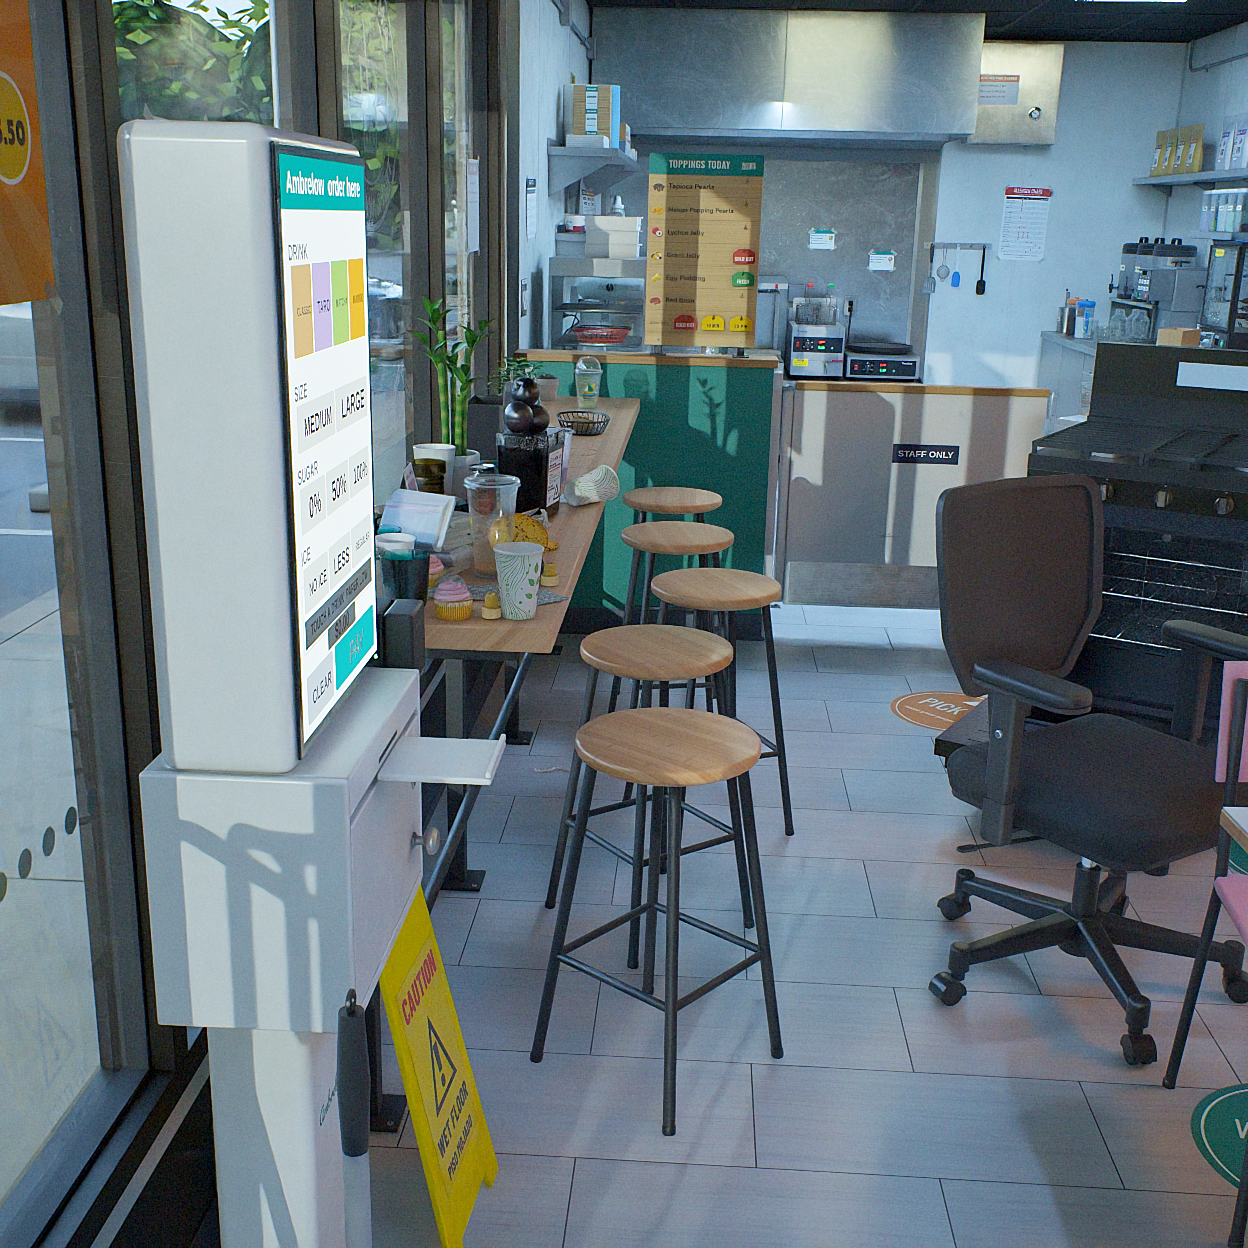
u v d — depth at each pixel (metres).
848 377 8.493
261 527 1.330
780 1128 2.481
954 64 7.547
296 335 1.328
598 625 5.376
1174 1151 2.448
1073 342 8.117
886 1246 2.203
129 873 1.913
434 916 3.195
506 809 3.778
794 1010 2.851
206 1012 1.479
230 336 1.282
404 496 2.468
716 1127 2.479
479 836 3.610
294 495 1.347
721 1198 2.300
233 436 1.307
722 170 4.945
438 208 3.736
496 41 4.601
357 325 1.559
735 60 7.601
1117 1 6.989
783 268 8.943
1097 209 8.745
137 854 1.913
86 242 1.690
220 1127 1.637
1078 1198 2.323
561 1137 2.442
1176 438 4.118
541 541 2.517
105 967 1.964
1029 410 5.113
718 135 8.423
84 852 1.916
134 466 1.772
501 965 2.994
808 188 8.802
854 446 5.184
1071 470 3.958
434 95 3.658
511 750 4.194
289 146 1.291
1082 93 8.566
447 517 2.424
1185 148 7.972
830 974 2.991
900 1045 2.740
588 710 3.096
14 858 3.429
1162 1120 2.532
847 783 4.010
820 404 5.149
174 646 1.368
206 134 1.236
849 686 4.849
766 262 8.939
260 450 1.310
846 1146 2.437
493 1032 2.748
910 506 5.234
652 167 4.956
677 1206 2.279
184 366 1.292
